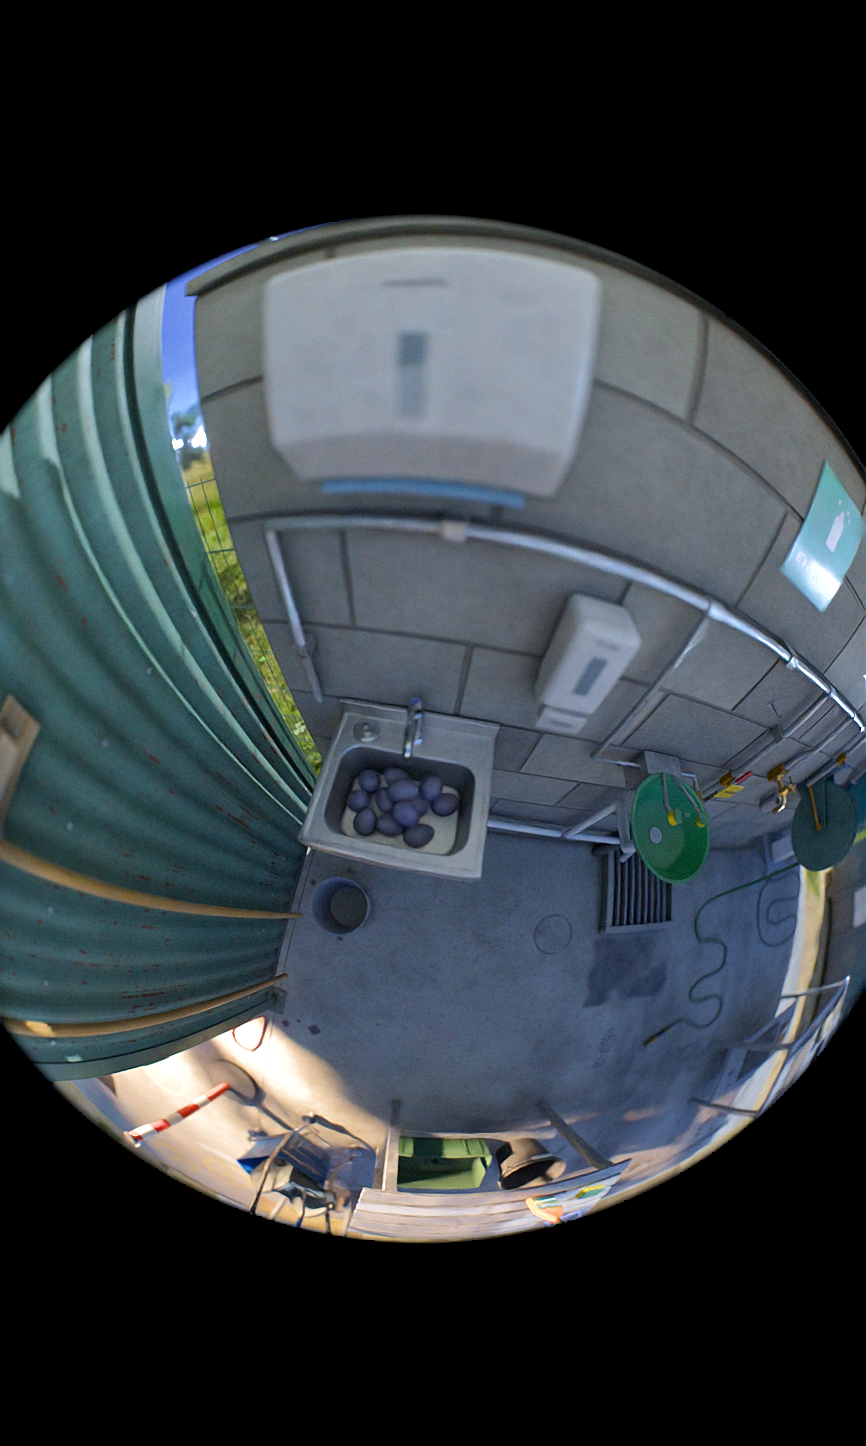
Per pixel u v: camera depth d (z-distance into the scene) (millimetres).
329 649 643
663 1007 916
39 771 203
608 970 1112
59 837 232
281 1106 627
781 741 464
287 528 370
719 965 970
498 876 1421
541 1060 861
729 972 914
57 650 219
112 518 231
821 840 451
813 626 249
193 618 497
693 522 262
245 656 705
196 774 588
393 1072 849
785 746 531
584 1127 499
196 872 588
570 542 366
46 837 205
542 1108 633
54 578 177
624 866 1384
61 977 132
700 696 517
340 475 262
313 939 1215
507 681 631
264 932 943
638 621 432
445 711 755
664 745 687
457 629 543
